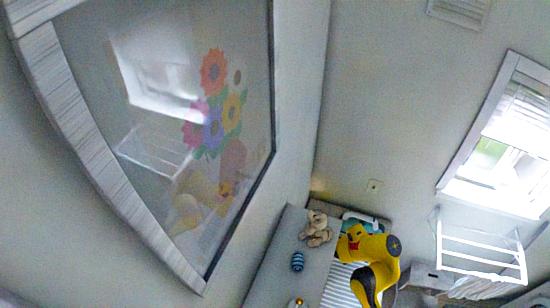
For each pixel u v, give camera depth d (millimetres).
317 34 724
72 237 138
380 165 1228
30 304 94
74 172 136
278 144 541
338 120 1148
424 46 778
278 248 799
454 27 686
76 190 139
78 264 144
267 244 785
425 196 1243
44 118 106
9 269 85
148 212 195
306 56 663
